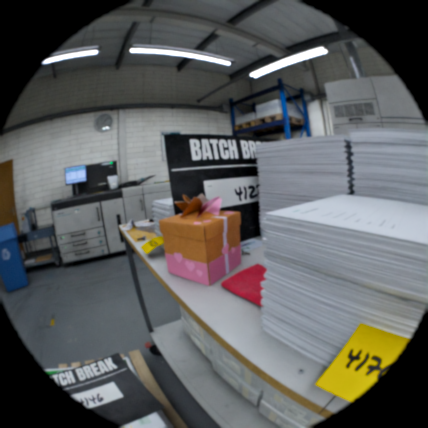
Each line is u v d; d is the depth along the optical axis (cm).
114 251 292.2
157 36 256.2
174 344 102.2
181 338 107.6
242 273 41.7
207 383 73.5
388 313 11.2
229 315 30.5
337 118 180.5
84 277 225.1
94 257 278.2
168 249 45.1
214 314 31.0
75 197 250.9
